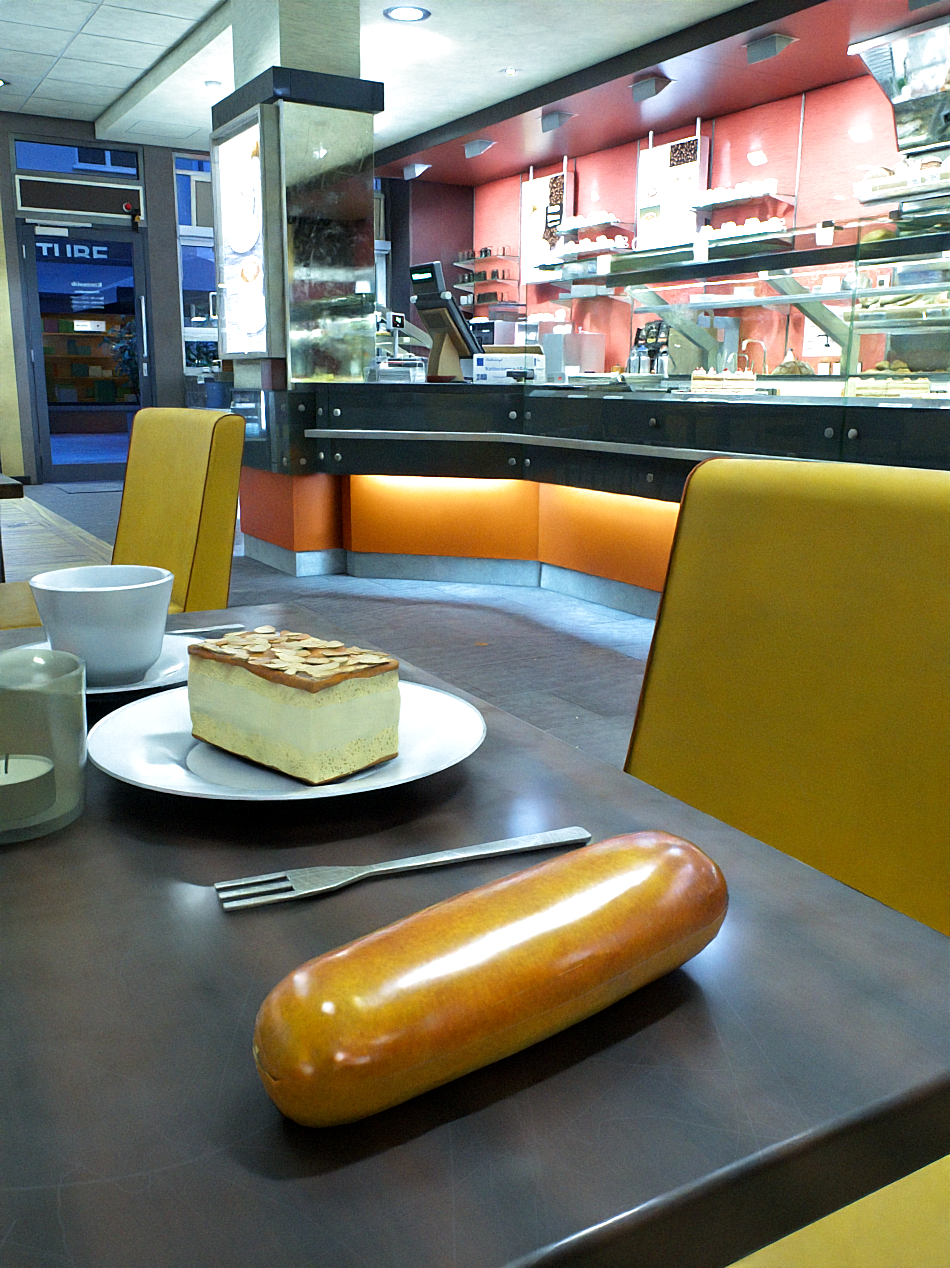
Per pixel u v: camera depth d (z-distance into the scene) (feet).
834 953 1.184
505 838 1.474
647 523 14.053
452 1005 0.912
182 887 1.326
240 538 21.259
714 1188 0.846
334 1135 0.893
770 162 24.367
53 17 21.500
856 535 2.944
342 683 1.591
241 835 1.477
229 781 1.625
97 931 1.219
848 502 2.974
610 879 1.060
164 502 8.110
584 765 1.756
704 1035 1.033
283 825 1.511
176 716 1.842
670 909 1.056
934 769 2.690
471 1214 0.810
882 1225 2.023
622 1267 0.808
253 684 1.643
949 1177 2.146
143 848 1.434
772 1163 0.874
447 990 0.919
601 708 10.409
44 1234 0.788
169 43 23.117
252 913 1.262
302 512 16.970
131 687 1.960
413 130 29.115
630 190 28.535
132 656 2.083
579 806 1.587
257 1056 0.900
